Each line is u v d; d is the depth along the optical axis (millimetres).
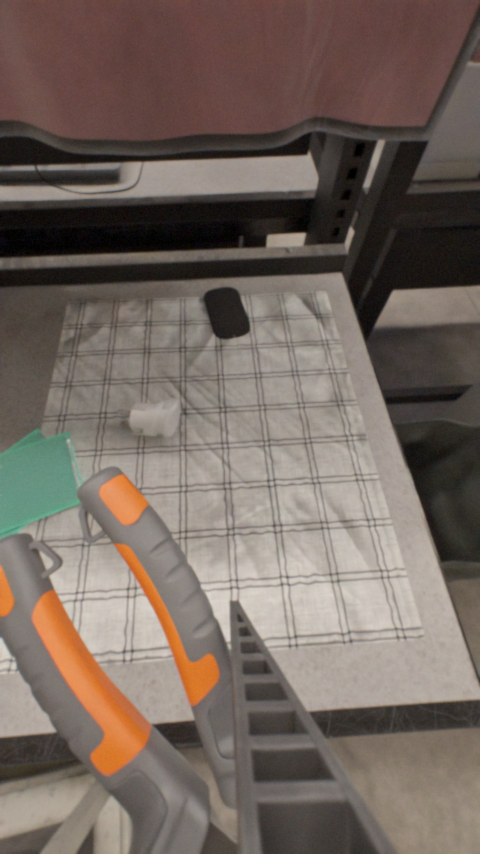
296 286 519
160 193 640
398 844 780
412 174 507
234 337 468
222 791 109
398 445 393
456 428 850
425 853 774
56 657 117
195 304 501
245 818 52
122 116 144
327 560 334
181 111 147
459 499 902
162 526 134
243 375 440
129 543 126
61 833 495
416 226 634
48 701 114
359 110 152
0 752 271
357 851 52
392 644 302
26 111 148
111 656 298
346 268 675
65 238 612
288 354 455
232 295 506
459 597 1011
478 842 782
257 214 593
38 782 733
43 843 633
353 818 53
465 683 289
